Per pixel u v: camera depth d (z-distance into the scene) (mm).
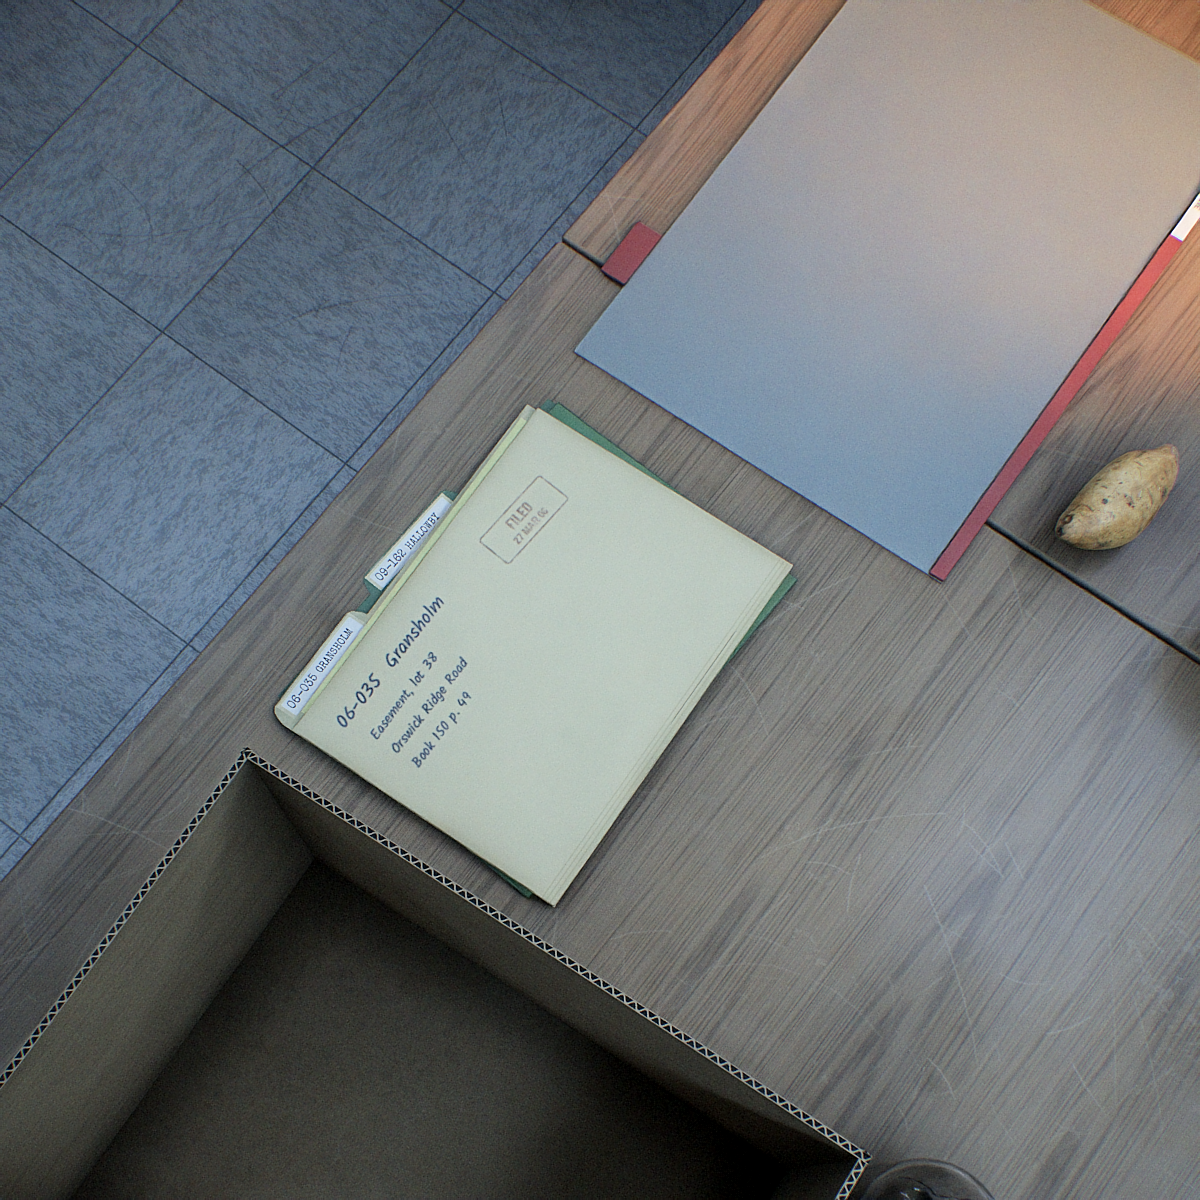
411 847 1098
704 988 1071
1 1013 1072
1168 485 1119
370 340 2070
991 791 1104
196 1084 1054
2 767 1928
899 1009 1066
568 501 1151
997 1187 1036
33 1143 904
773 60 1256
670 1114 1046
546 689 1115
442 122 2151
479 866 1094
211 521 2007
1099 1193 1034
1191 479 1161
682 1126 1044
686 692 1113
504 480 1156
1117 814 1098
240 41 2187
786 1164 1009
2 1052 1066
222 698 1128
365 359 2063
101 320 2081
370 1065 1056
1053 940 1077
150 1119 1049
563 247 1217
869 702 1121
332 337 2071
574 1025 1040
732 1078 817
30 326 2080
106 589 1986
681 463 1170
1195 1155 1040
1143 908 1081
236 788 863
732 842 1096
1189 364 1185
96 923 1087
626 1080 1052
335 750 1105
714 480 1166
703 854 1095
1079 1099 1050
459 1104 1049
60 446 2036
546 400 1184
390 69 2173
